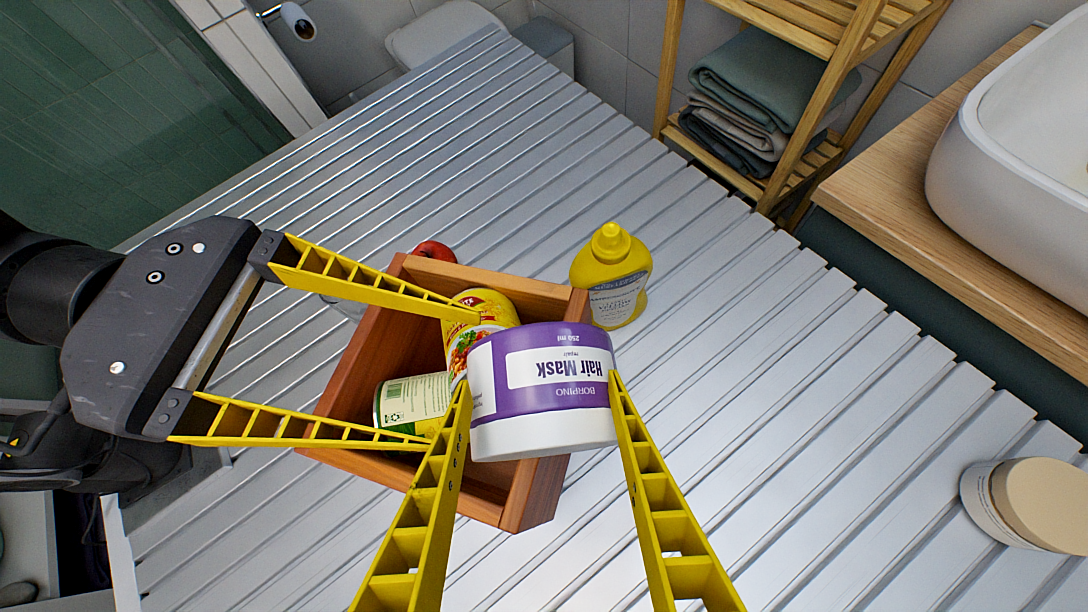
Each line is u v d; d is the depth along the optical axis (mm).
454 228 654
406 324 413
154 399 192
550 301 356
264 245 228
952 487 412
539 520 355
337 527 491
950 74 737
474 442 205
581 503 457
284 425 194
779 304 532
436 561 131
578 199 641
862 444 441
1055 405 486
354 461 312
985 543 390
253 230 232
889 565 403
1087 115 520
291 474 521
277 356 600
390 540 129
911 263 513
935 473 419
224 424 193
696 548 125
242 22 716
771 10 683
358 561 467
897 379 462
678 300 544
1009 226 420
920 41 718
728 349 517
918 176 539
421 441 203
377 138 776
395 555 132
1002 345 495
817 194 566
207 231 219
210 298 212
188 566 492
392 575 119
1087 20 466
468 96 799
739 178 944
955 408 441
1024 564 379
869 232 535
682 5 789
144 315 196
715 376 494
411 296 233
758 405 472
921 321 567
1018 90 498
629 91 1519
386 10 1455
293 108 857
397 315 395
